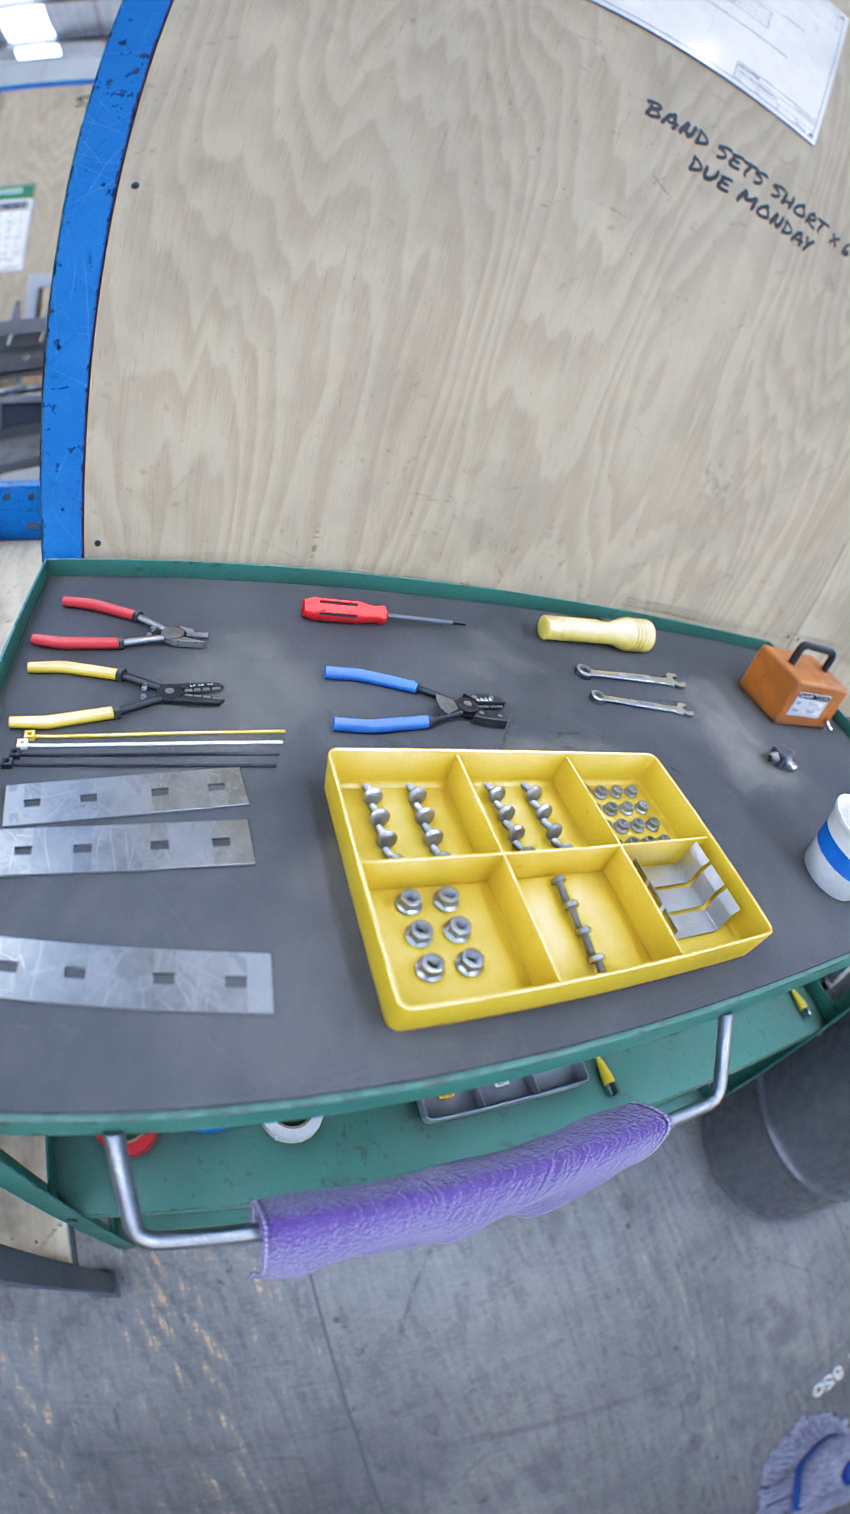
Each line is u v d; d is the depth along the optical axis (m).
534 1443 0.636
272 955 0.343
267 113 0.339
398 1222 0.300
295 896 0.377
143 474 0.584
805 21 0.219
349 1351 0.737
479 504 0.720
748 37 0.265
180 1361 0.655
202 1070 0.282
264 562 0.704
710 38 0.278
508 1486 0.565
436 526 0.729
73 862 0.346
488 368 0.596
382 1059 0.313
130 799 0.395
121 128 0.309
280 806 0.429
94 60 1.860
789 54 0.273
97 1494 0.417
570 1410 0.690
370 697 0.551
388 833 0.412
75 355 0.467
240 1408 0.618
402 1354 0.748
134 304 0.452
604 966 0.391
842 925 0.485
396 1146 0.583
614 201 0.461
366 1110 0.606
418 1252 0.897
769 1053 0.766
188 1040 0.292
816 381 0.661
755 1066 0.961
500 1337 0.794
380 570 0.754
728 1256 0.950
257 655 0.557
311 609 0.612
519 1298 0.856
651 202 0.463
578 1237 0.962
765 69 0.301
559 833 0.463
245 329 0.505
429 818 0.441
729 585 0.912
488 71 0.333
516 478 0.705
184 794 0.411
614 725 0.626
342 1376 0.699
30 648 0.486
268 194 0.406
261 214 0.420
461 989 0.354
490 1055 0.329
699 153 0.411
